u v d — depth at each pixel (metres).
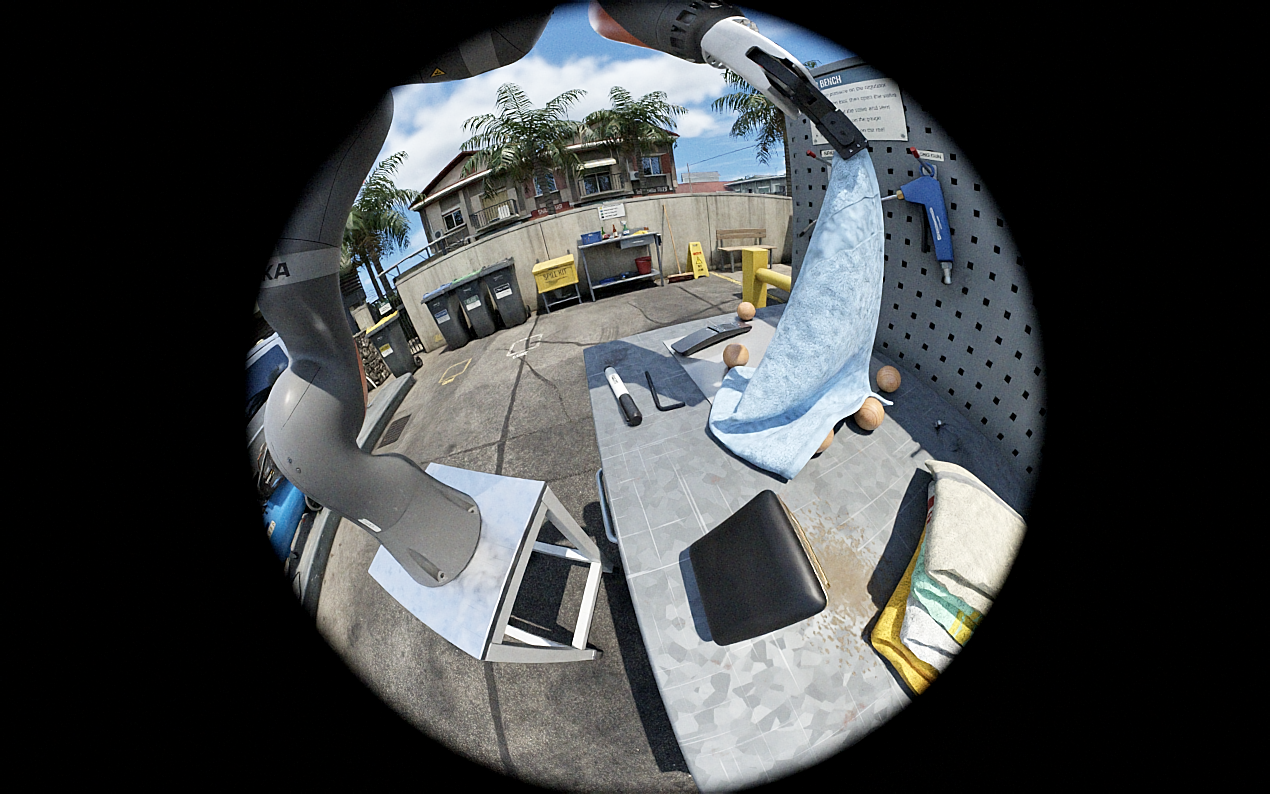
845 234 0.150
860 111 0.152
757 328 0.471
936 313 0.222
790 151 0.343
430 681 0.420
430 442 1.723
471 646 0.236
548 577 0.898
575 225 3.511
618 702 0.487
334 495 0.169
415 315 3.393
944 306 0.204
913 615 0.073
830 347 0.195
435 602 0.288
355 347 0.235
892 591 0.111
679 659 0.122
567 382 2.074
